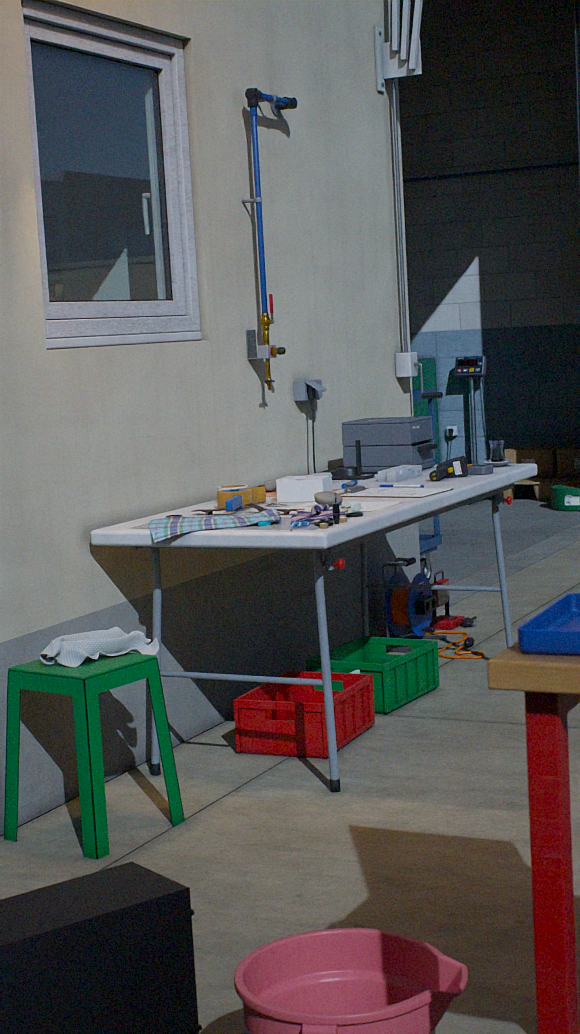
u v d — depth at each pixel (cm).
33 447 416.2
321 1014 219.3
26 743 414.0
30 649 415.4
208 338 501.2
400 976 246.3
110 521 449.7
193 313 497.5
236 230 516.6
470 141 1135.1
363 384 609.7
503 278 1137.7
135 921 242.1
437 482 513.0
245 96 512.7
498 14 1113.3
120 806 423.6
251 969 240.1
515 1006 286.9
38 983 232.3
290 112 551.8
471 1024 280.6
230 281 513.0
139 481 463.6
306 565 565.0
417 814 402.4
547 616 189.8
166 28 476.1
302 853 377.3
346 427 557.2
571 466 1087.3
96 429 443.0
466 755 454.6
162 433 475.1
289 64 550.9
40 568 419.3
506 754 453.3
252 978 240.4
